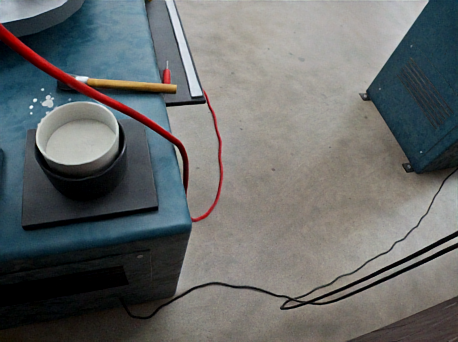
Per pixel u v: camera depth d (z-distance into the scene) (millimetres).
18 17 549
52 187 478
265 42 1808
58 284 562
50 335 870
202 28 1773
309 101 1605
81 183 431
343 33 2043
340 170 1402
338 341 1011
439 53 1266
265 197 1258
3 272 462
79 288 625
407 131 1493
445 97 1270
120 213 483
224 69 1614
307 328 1019
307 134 1480
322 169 1386
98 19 736
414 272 1199
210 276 1057
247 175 1298
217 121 1420
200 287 1031
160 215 504
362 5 2345
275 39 1844
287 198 1274
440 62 1269
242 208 1214
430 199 1416
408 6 2538
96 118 490
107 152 429
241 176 1290
